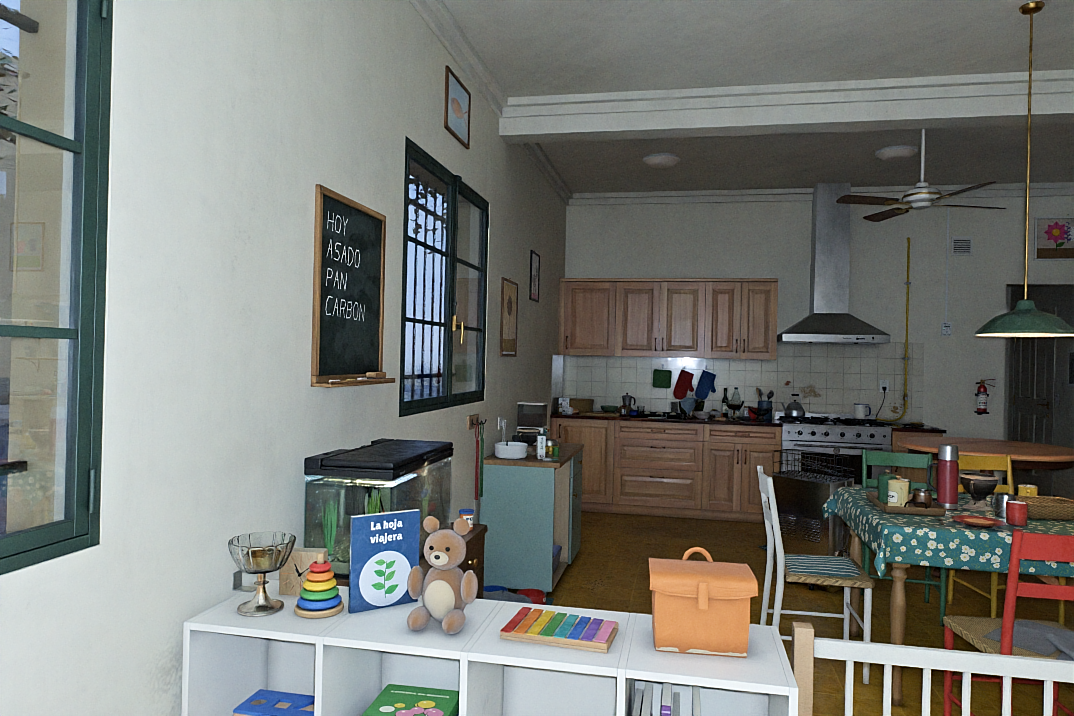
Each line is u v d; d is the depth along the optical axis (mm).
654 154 5864
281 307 2252
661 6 3421
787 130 4514
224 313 1975
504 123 4741
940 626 3992
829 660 3498
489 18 3583
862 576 3324
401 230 3177
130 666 1666
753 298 6718
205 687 1856
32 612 1411
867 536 3222
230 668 1958
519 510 4373
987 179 6419
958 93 4175
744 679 1543
